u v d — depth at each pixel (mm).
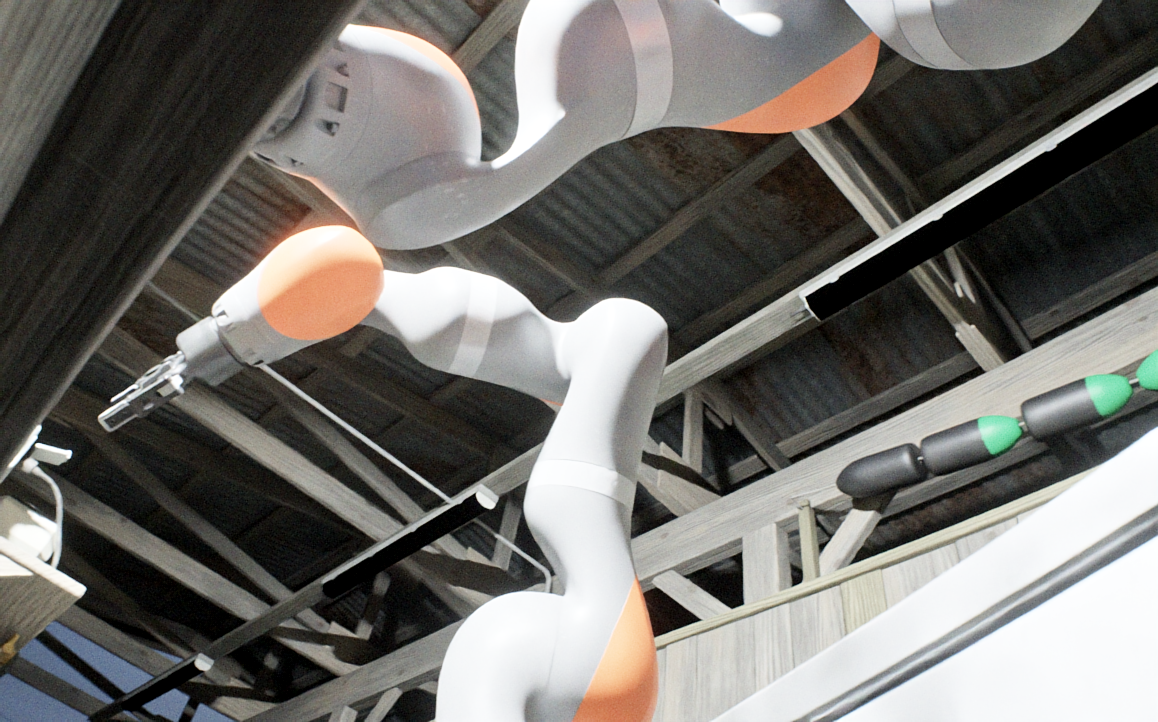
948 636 166
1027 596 153
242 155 286
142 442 4629
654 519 4829
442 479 5178
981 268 3384
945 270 3607
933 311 3716
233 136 262
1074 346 2438
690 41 627
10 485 5180
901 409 4032
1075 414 2153
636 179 3424
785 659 2497
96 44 249
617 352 1007
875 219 2365
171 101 258
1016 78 3007
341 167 541
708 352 2736
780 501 2984
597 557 939
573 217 3583
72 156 278
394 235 589
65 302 325
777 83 683
